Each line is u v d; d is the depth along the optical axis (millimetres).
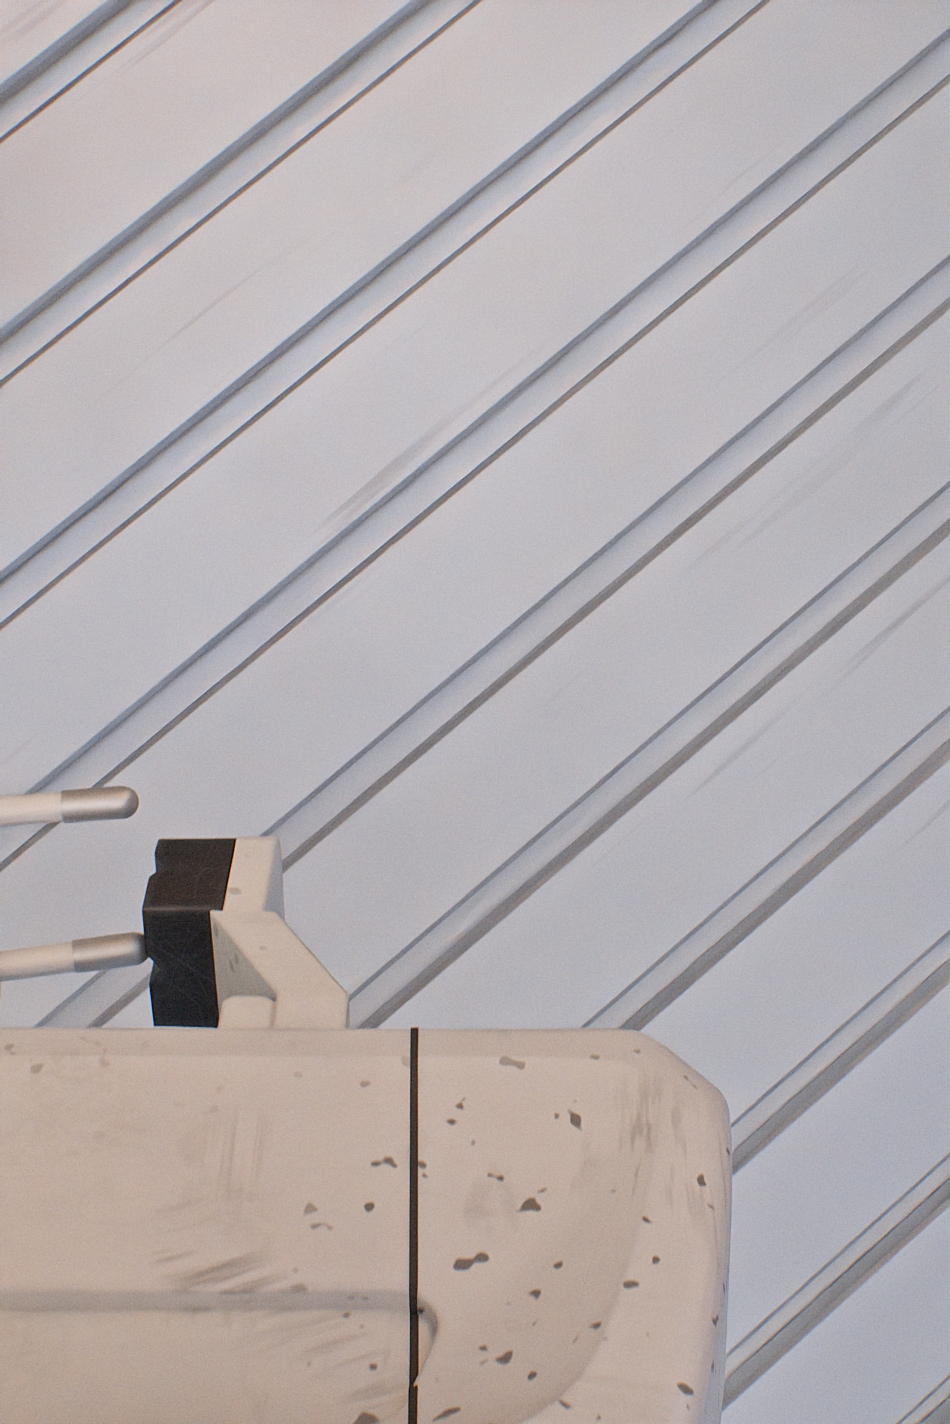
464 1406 208
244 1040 251
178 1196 231
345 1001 268
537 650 623
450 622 618
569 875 624
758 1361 641
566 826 636
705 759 630
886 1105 640
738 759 631
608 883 626
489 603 619
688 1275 218
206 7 604
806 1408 638
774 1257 636
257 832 611
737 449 642
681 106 625
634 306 636
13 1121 239
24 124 597
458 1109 242
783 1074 635
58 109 598
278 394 621
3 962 289
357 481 613
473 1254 225
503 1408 205
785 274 630
